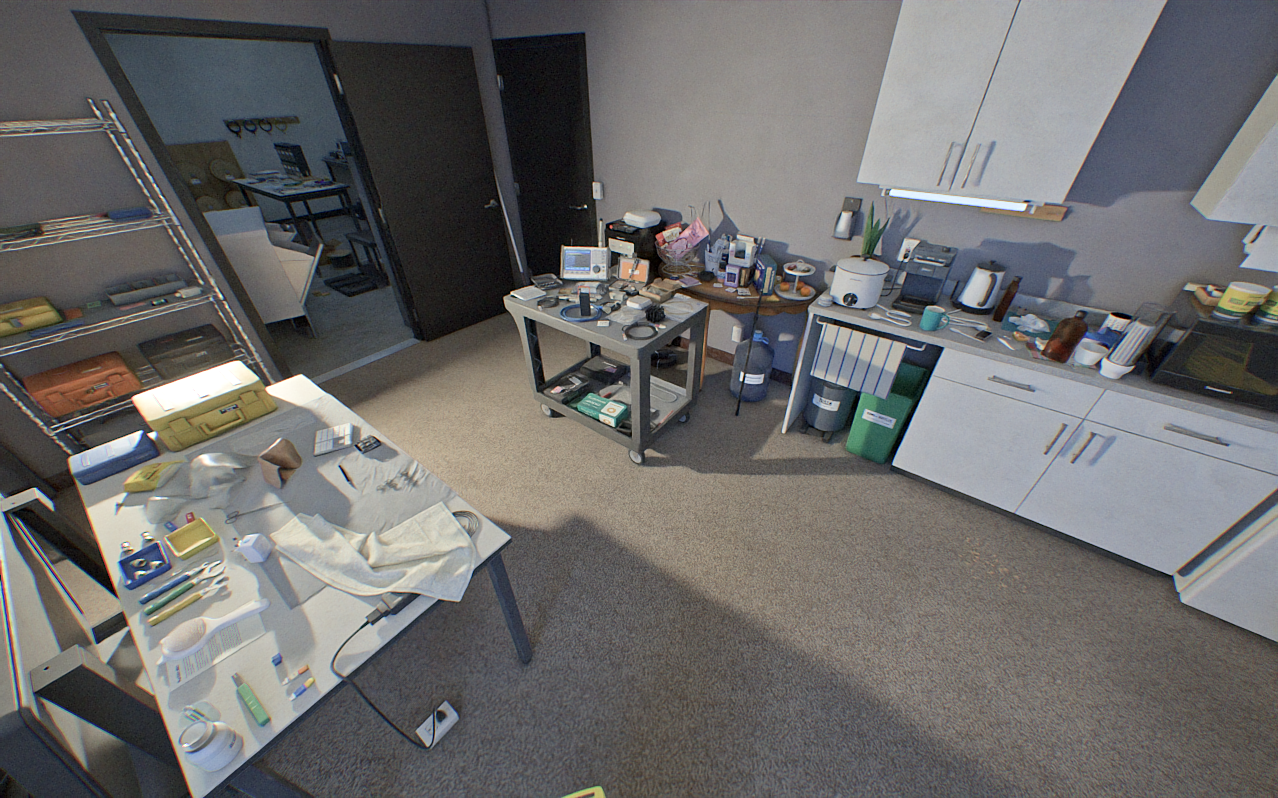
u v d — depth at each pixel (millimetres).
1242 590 1740
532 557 2123
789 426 2911
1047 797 1407
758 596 1958
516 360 3619
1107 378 1739
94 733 1135
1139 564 2042
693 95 2746
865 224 2507
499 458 2680
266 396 1772
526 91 3499
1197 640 1798
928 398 2192
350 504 1413
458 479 2540
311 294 4757
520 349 3767
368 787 1434
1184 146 1719
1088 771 1460
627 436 2487
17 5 1887
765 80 2472
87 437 2323
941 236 2320
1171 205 1807
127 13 2110
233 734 885
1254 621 1763
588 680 1687
